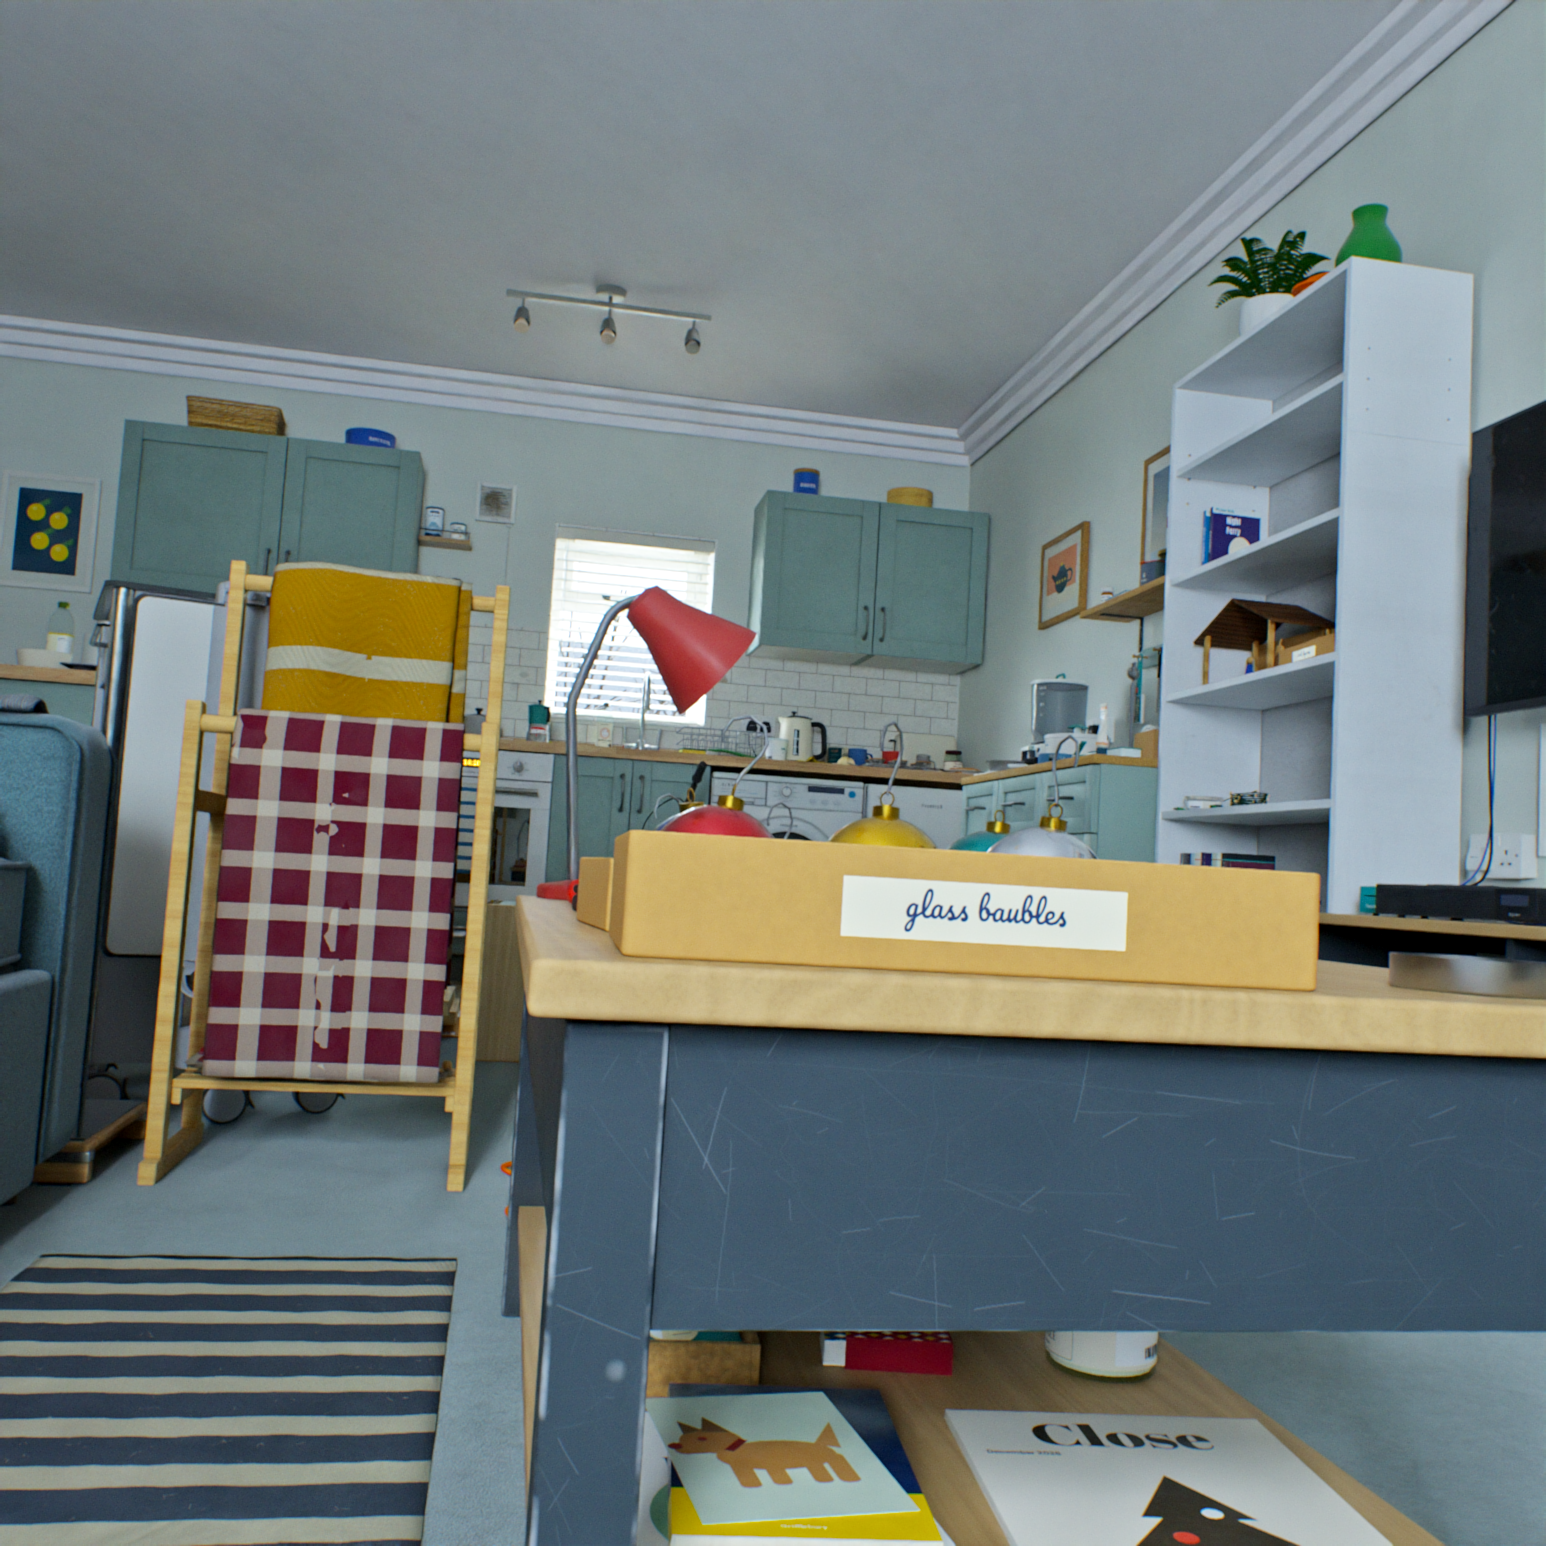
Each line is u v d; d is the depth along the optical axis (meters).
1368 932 2.766
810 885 0.568
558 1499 0.524
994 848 0.617
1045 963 0.581
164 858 2.258
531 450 6.013
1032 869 0.583
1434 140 3.159
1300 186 3.715
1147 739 3.997
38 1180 1.838
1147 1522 0.774
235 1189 1.880
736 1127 0.549
